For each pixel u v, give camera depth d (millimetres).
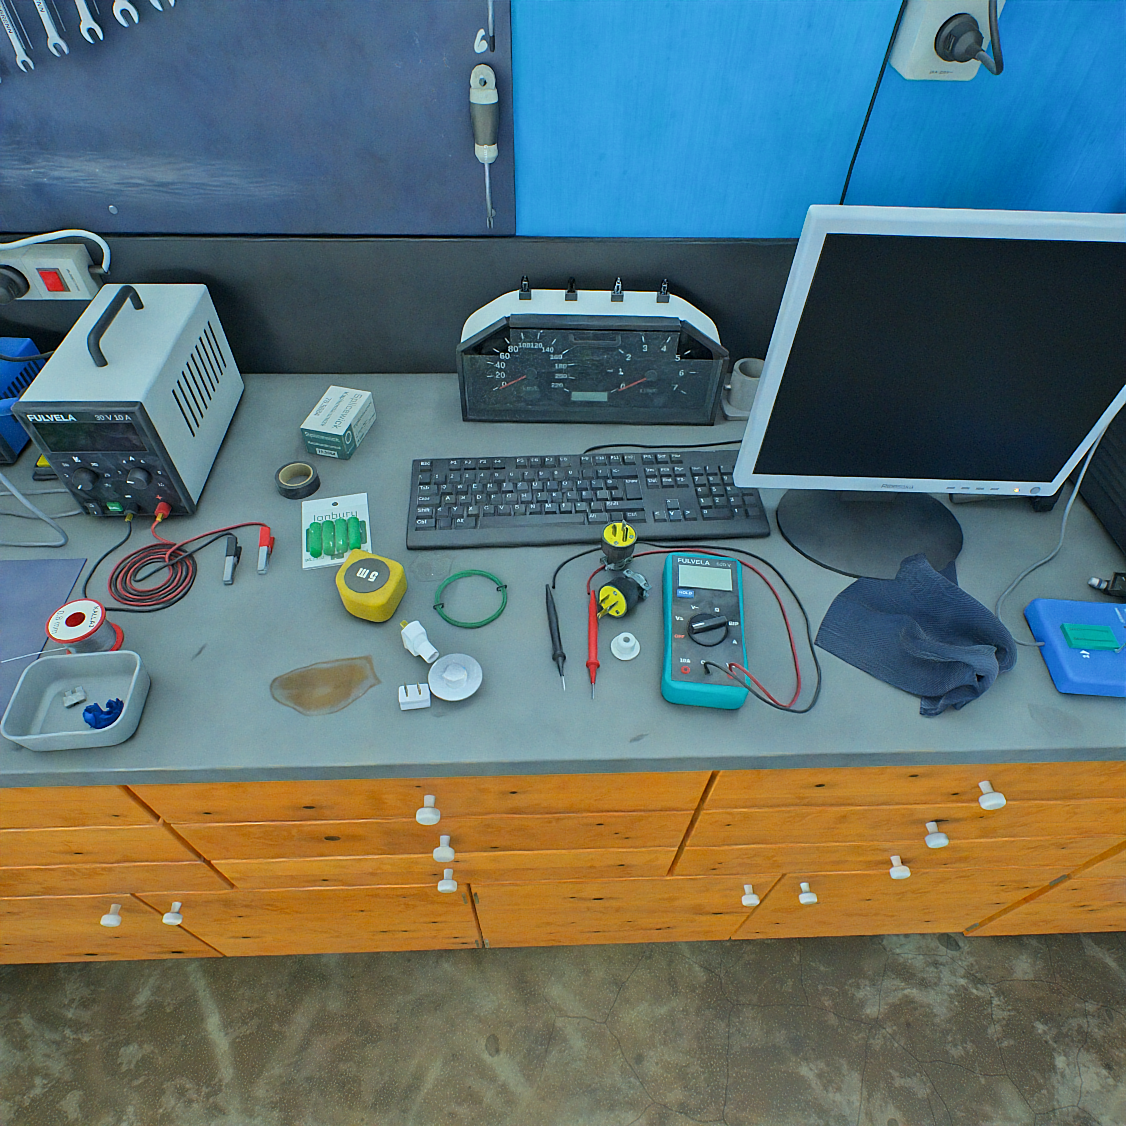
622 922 1188
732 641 739
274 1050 1288
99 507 854
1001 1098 1267
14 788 706
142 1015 1318
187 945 1203
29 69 777
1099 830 918
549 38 787
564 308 918
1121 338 673
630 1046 1305
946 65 776
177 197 883
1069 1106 1262
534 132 858
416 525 856
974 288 638
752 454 792
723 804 804
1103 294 640
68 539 833
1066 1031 1335
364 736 701
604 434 1005
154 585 815
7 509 886
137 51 768
